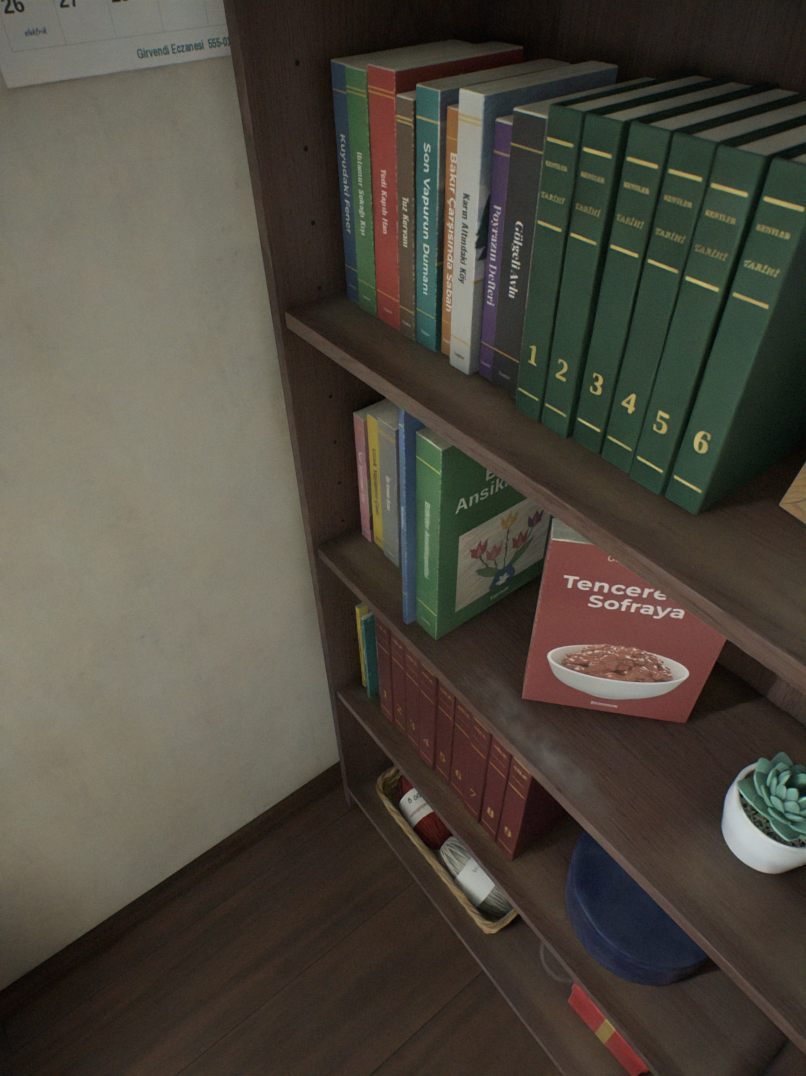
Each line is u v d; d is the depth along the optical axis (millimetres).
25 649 823
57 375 672
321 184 657
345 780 1386
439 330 626
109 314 670
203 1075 1140
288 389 768
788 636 400
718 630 424
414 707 1005
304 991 1223
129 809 1114
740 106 421
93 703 939
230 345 769
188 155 636
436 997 1213
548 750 717
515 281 523
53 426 697
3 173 559
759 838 589
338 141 621
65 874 1105
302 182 644
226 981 1236
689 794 681
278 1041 1171
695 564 442
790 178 337
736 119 397
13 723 874
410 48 610
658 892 617
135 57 563
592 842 901
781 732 727
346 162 625
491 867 959
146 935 1292
